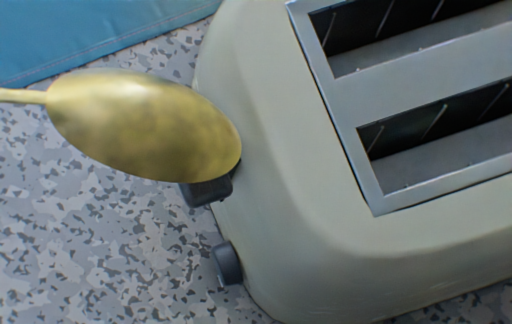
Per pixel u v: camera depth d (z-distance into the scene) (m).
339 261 0.622
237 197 0.689
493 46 0.638
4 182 0.805
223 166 0.616
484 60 0.636
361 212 0.619
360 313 0.727
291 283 0.676
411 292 0.687
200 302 0.797
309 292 0.675
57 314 0.791
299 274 0.653
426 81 0.632
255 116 0.628
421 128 0.682
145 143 0.594
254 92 0.629
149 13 0.830
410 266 0.626
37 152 0.810
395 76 0.632
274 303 0.742
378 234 0.617
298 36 0.634
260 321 0.797
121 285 0.796
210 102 0.622
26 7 0.826
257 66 0.631
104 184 0.808
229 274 0.754
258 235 0.674
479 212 0.622
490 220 0.621
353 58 0.708
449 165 0.698
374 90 0.630
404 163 0.697
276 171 0.624
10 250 0.797
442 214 0.621
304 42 0.633
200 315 0.795
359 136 0.626
